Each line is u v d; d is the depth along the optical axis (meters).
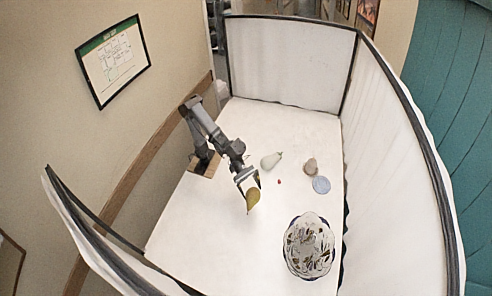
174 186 1.537
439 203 0.201
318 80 1.288
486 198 0.114
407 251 0.285
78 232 0.224
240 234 0.832
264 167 1.037
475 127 0.172
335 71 1.200
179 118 1.446
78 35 0.494
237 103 1.557
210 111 2.007
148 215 1.214
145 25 0.902
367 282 0.408
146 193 1.183
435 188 0.223
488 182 0.116
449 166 0.258
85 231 0.192
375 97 0.702
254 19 1.156
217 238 0.819
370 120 0.752
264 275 0.694
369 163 0.701
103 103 0.739
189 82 1.522
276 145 1.215
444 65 0.284
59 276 0.392
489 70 0.111
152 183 1.243
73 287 0.456
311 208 0.902
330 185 0.981
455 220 0.160
